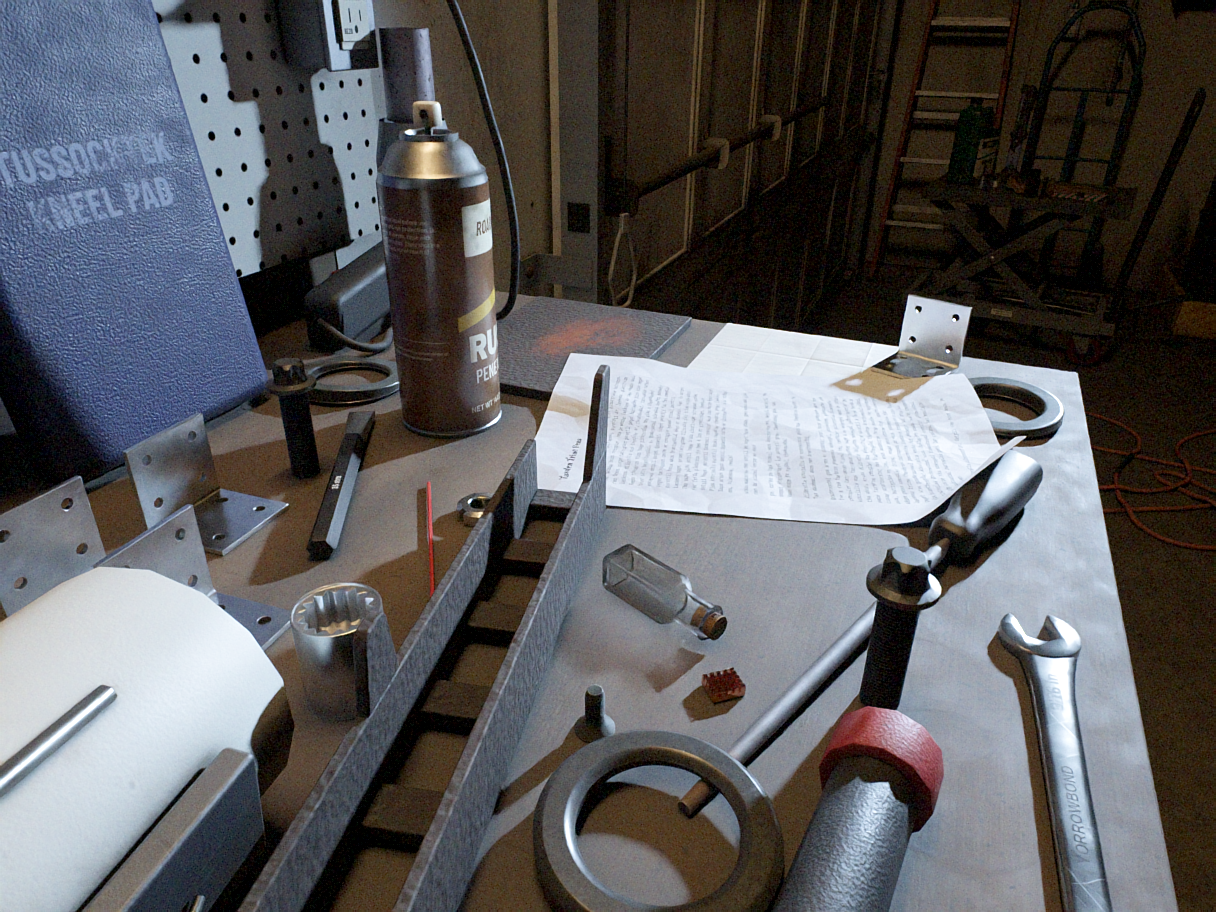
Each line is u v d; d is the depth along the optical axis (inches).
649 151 56.96
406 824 11.02
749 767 12.43
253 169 26.28
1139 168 155.20
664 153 59.72
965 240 171.19
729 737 12.93
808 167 108.20
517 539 16.94
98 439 19.02
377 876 10.80
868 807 10.23
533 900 10.54
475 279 20.23
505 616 14.79
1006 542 17.81
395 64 27.47
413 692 12.50
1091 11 148.29
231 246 26.04
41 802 7.80
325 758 12.47
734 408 23.47
